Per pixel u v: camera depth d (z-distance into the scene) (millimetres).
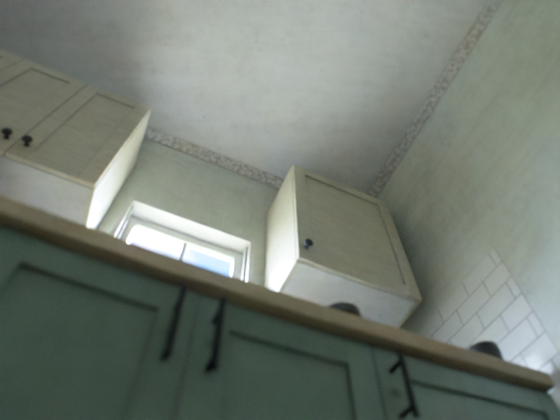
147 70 2101
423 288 1751
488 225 1501
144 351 604
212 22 1975
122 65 2082
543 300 1162
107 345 584
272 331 736
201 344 649
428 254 1803
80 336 575
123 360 577
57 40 1998
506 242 1386
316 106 2225
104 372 550
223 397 601
